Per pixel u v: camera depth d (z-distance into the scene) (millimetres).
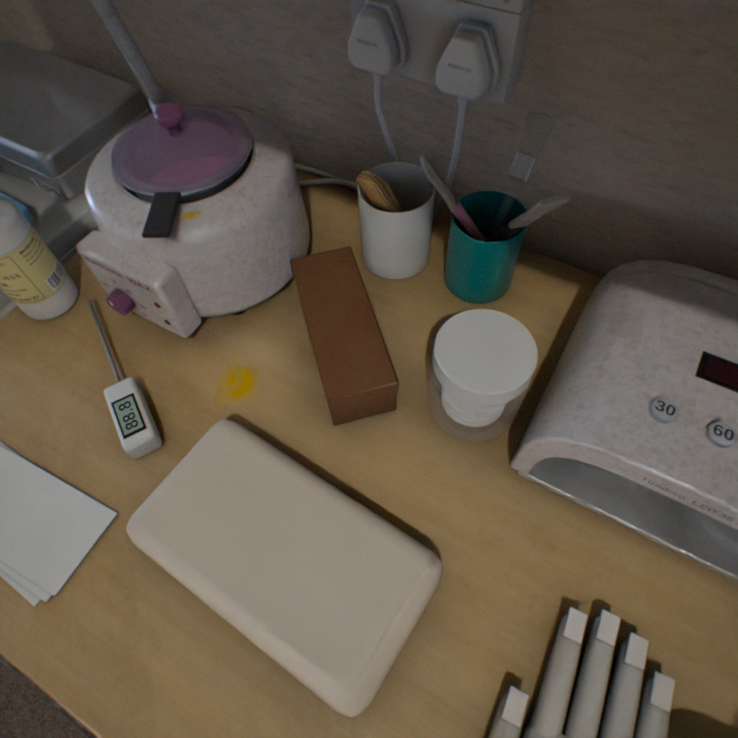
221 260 460
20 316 546
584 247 558
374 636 350
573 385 389
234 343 519
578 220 537
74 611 396
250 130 491
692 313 397
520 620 383
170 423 475
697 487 327
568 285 543
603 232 532
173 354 514
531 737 333
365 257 552
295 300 544
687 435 346
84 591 403
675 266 425
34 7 715
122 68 719
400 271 543
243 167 476
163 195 431
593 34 404
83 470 454
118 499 440
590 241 548
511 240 463
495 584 396
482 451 452
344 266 497
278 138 492
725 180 436
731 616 380
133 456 450
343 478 443
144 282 446
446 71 421
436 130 541
